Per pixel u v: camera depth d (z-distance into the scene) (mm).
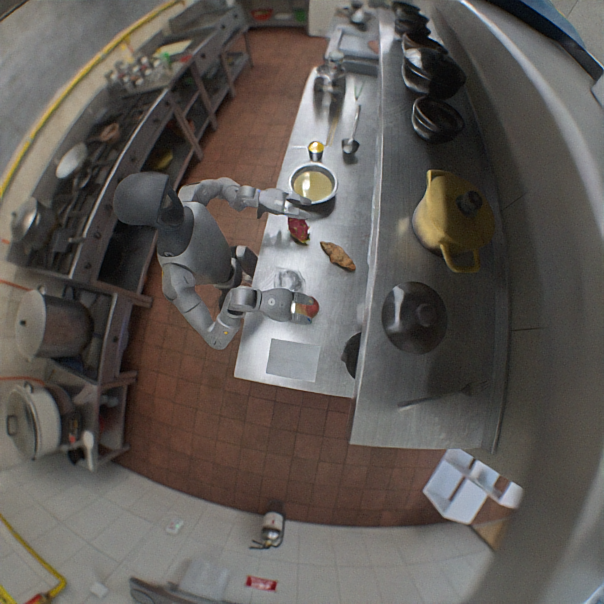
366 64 956
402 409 314
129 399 1486
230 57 1969
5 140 495
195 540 958
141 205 340
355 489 1397
